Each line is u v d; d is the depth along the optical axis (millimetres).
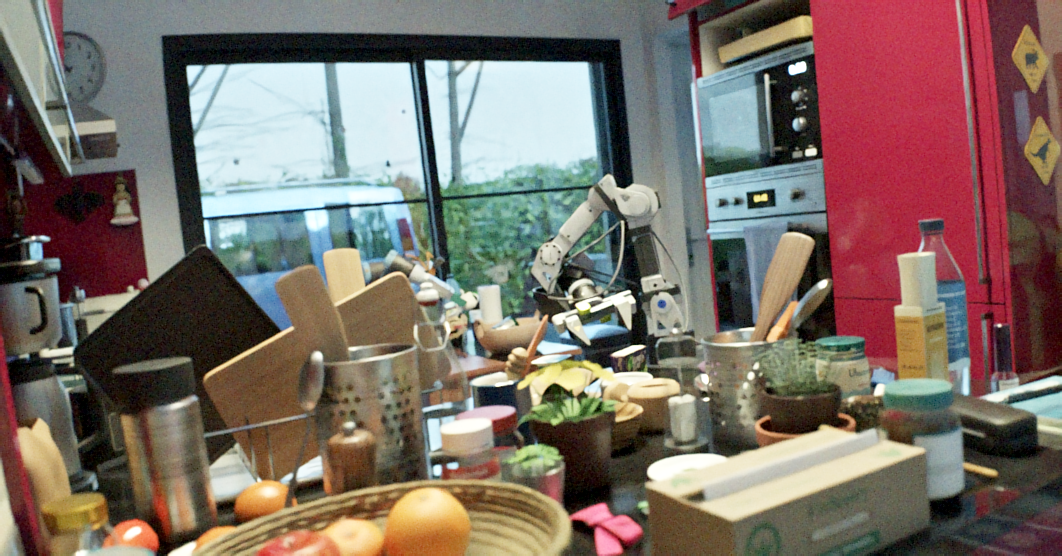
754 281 2840
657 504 701
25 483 643
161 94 3267
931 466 761
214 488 1081
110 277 3183
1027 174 2133
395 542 699
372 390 896
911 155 2311
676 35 4549
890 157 2374
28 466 767
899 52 2296
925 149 2268
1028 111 2135
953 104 2171
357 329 1125
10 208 2819
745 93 2886
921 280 1048
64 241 3087
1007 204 2086
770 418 905
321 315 917
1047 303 2195
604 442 925
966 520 731
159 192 3277
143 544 790
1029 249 2143
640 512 838
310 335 910
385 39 3725
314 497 1015
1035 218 2156
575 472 915
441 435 819
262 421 1065
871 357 2535
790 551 643
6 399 625
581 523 832
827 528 664
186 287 1119
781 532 638
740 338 1139
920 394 762
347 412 894
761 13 2957
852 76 2453
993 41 2051
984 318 2133
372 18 3704
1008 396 1030
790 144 2710
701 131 3098
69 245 3098
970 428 928
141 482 842
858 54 2422
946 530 716
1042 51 2169
